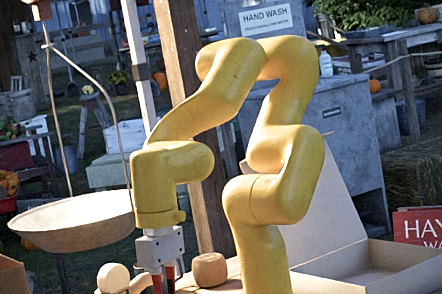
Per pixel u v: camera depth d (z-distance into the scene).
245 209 1.879
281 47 1.961
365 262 2.299
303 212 1.856
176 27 2.980
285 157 1.875
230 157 5.487
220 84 1.840
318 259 2.216
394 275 2.007
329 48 12.437
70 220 3.045
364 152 5.273
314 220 2.250
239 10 5.364
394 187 5.573
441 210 4.282
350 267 2.273
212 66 1.926
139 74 3.459
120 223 2.749
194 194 3.095
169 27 2.987
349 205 2.313
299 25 5.574
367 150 5.283
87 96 9.849
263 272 1.901
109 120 10.212
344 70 10.404
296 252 2.196
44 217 3.023
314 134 1.893
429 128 8.300
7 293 1.648
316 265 2.214
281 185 1.833
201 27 25.413
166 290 2.360
